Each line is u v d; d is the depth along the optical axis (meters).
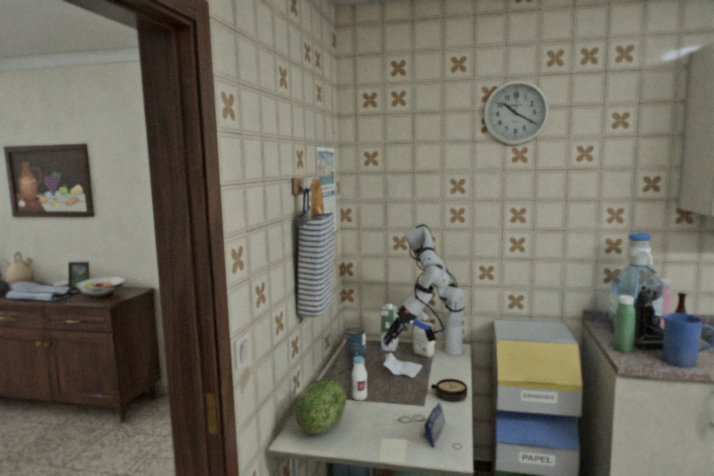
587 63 2.282
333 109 2.490
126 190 3.480
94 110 3.438
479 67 2.386
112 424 3.274
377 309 2.685
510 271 2.501
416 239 2.167
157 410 3.449
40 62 3.457
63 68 3.440
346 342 2.447
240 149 1.478
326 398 1.706
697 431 1.871
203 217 1.278
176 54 1.221
